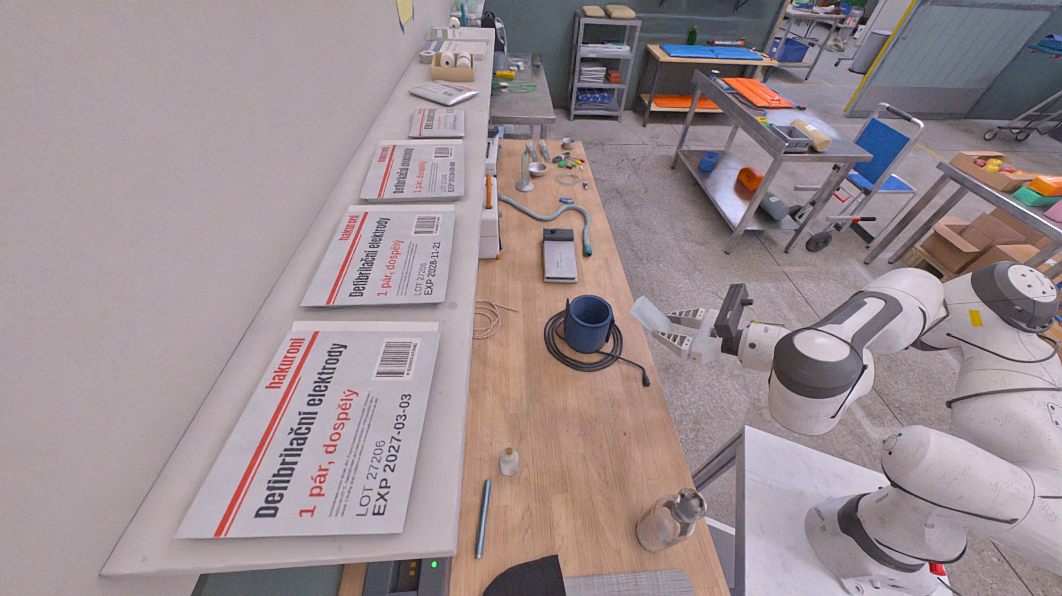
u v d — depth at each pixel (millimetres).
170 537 285
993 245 2298
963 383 610
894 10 7519
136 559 275
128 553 277
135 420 297
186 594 341
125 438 289
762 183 2328
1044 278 571
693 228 2948
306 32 560
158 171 320
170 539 284
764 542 757
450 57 1078
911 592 691
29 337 232
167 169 328
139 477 300
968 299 617
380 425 340
